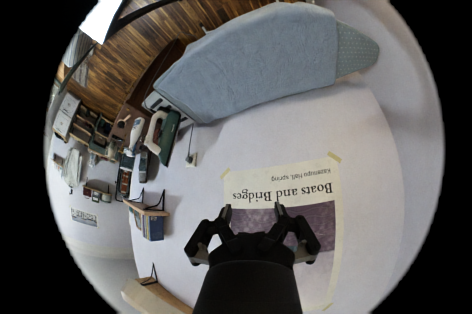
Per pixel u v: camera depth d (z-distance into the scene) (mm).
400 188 196
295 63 345
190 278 429
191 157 682
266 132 553
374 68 277
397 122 225
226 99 509
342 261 236
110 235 1119
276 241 98
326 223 330
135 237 759
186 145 759
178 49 827
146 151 823
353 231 267
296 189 421
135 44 652
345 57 272
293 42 274
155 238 503
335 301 137
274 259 79
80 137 895
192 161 667
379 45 165
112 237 1146
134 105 476
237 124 637
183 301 358
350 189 330
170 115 533
